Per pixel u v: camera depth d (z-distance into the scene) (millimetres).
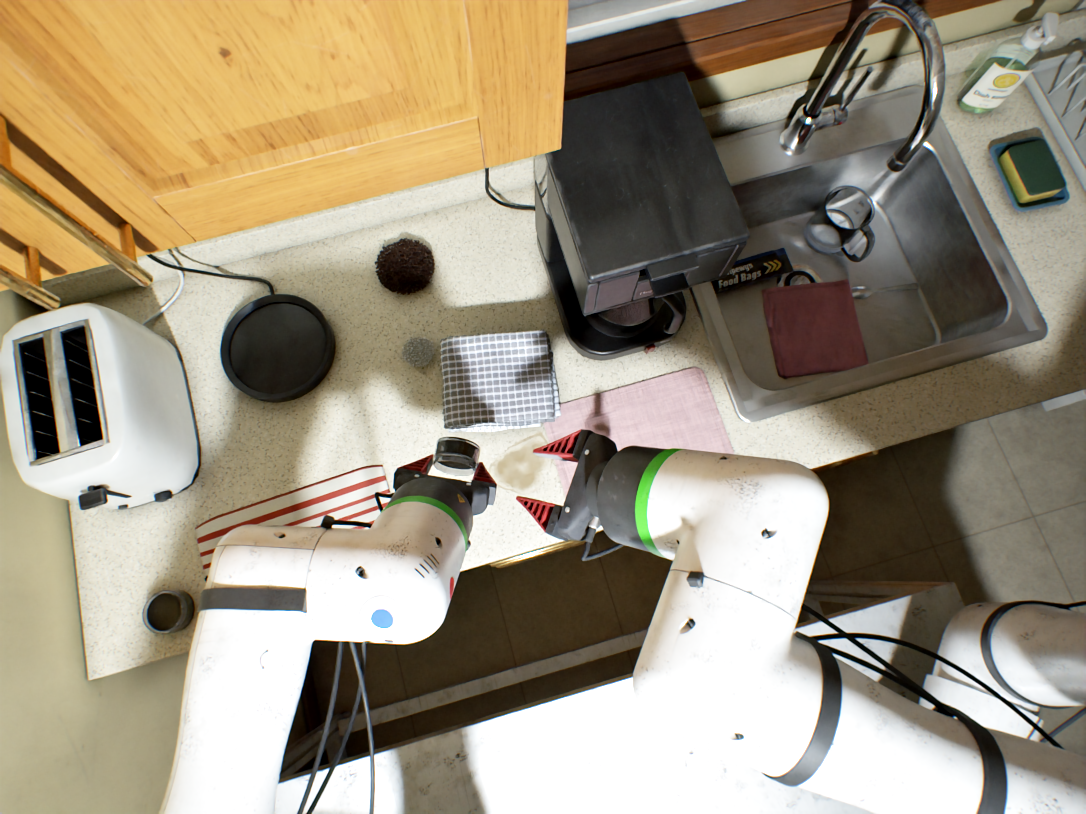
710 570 517
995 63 1115
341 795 1081
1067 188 1176
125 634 1006
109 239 542
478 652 1851
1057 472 1960
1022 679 812
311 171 532
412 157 550
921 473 1963
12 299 1063
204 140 473
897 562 1901
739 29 991
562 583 1895
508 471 1061
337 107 478
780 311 1301
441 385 1098
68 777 908
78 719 955
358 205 1104
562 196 808
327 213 1101
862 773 483
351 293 1141
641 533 609
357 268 1152
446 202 1164
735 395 1085
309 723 1733
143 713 1099
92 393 953
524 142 572
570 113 835
